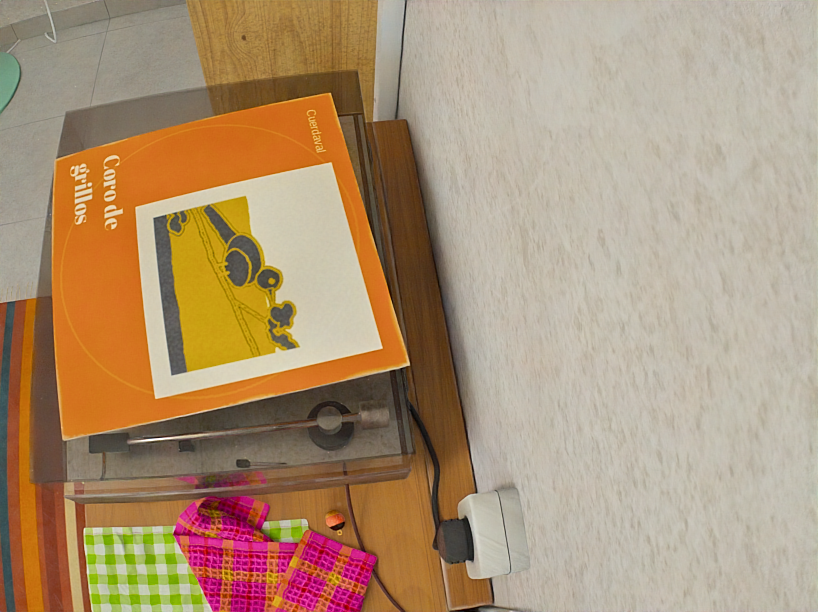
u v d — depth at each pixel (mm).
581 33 282
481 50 457
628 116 252
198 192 616
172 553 609
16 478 1146
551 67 328
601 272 305
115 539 609
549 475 415
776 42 148
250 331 561
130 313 562
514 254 448
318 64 975
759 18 152
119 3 1649
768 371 177
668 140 223
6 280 1329
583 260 326
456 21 517
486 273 534
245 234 599
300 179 626
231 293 574
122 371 539
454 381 702
